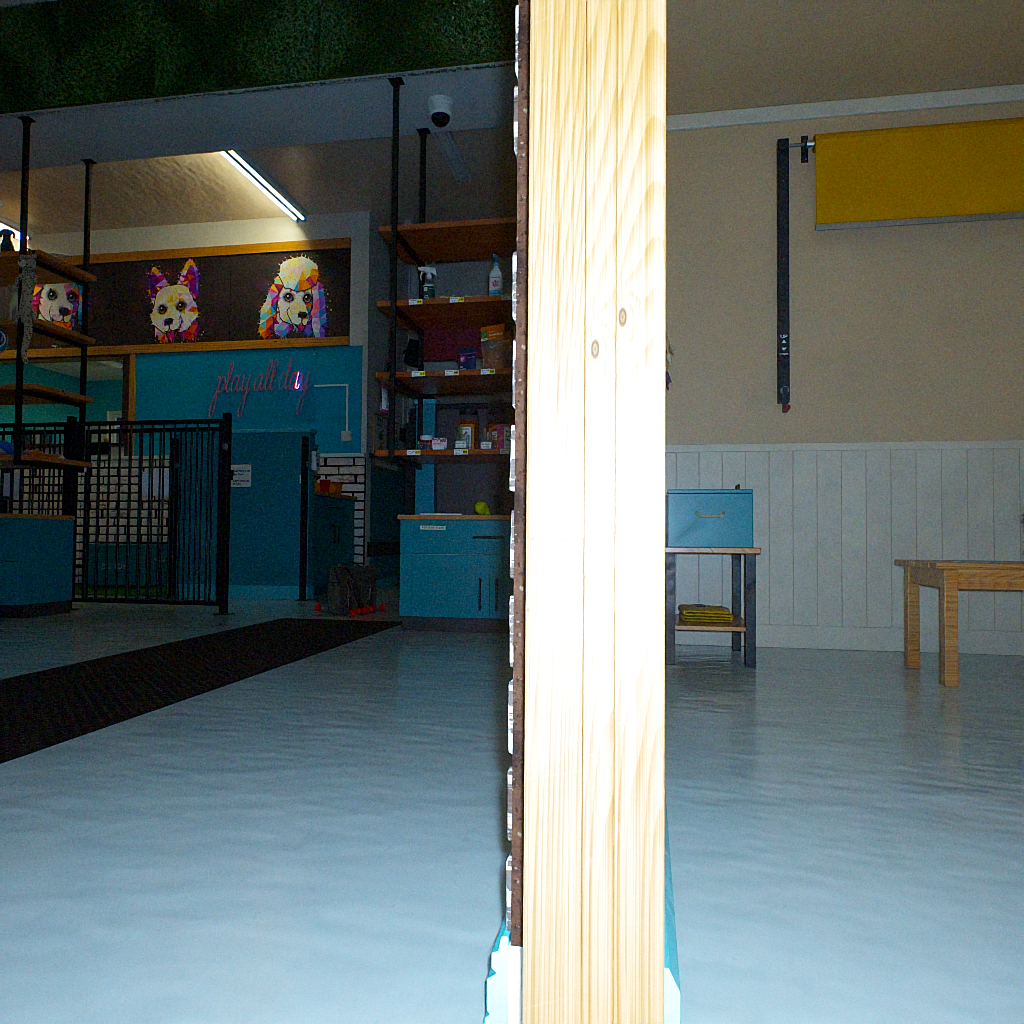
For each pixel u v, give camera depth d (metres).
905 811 1.304
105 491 7.058
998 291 3.174
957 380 3.191
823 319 3.294
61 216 6.893
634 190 0.596
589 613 0.576
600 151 0.585
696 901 0.973
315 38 3.825
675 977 0.661
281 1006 0.749
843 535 3.248
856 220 3.198
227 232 6.954
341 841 1.155
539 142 0.611
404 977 0.800
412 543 3.738
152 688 2.282
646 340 0.590
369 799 1.341
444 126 3.963
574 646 0.593
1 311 7.350
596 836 0.569
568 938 0.586
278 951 0.848
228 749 1.647
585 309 0.585
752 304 3.350
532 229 0.609
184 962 0.824
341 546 6.312
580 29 0.608
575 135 0.606
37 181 6.212
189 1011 0.740
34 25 4.123
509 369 3.637
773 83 3.181
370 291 6.741
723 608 2.989
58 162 4.627
